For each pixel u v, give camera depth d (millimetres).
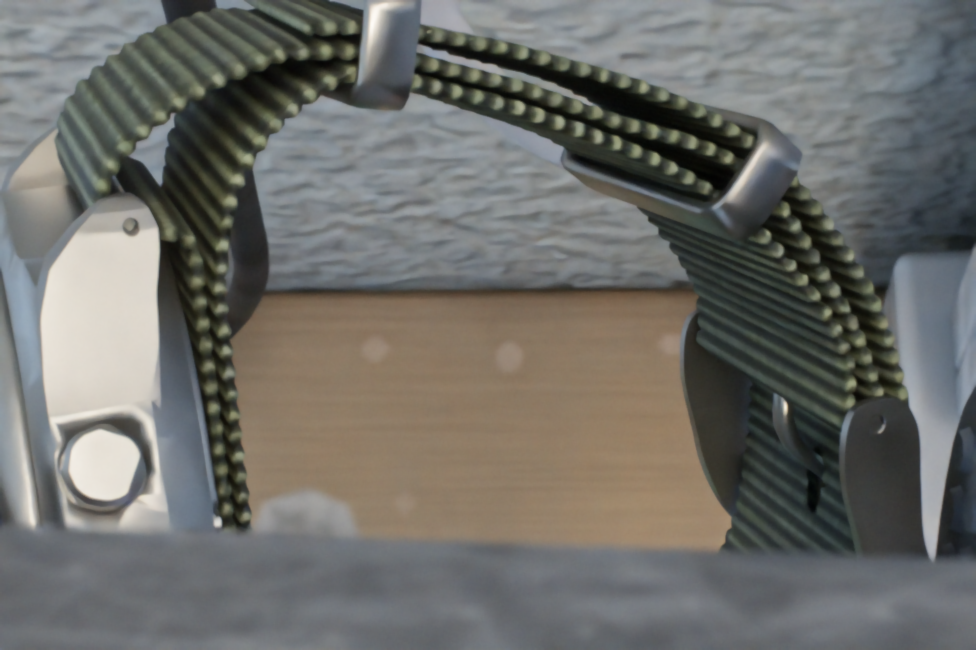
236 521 126
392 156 424
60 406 113
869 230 450
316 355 476
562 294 478
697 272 149
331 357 475
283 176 433
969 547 137
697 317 154
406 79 118
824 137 413
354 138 417
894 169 424
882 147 416
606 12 372
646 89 125
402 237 458
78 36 383
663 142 128
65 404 113
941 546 141
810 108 402
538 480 462
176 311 119
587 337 473
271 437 469
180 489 114
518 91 123
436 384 471
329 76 119
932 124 407
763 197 127
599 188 145
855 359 135
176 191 133
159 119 117
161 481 113
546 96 123
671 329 473
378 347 476
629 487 460
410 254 466
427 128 412
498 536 457
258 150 119
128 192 128
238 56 120
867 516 135
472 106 131
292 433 469
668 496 458
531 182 433
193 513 114
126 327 114
